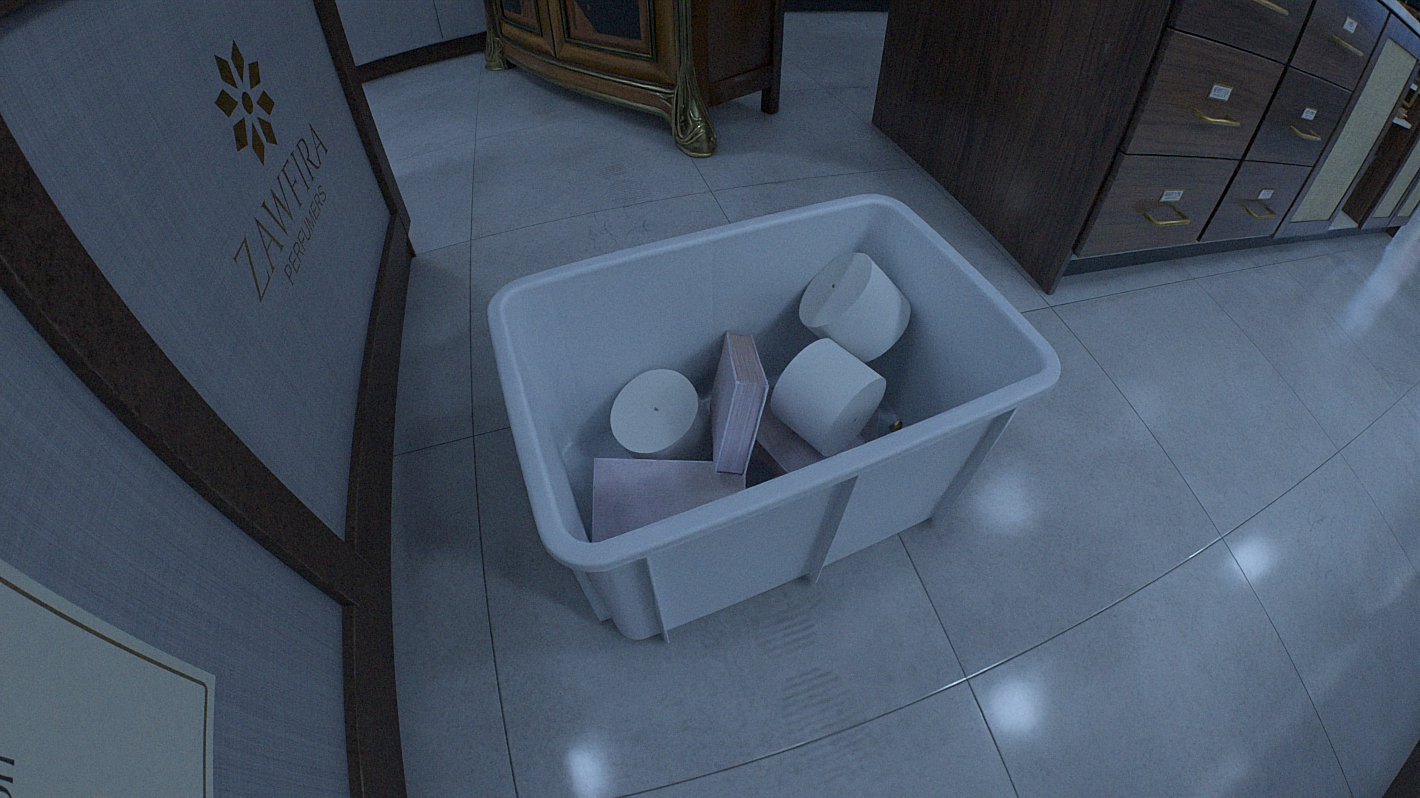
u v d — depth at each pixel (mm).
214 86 450
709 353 894
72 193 257
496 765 634
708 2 1253
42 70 206
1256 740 572
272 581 470
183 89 393
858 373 731
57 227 231
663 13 1288
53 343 237
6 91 176
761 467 896
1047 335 1076
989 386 709
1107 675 672
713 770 636
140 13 306
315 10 729
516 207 1368
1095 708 646
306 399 629
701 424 828
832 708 679
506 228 1312
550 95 1830
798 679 704
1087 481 867
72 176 255
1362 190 1297
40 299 217
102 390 279
